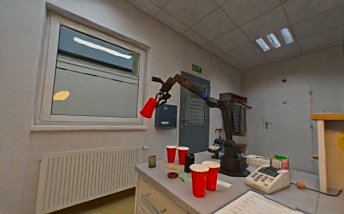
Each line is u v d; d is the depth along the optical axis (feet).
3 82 3.748
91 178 4.784
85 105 5.336
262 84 12.083
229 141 2.685
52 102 4.694
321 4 5.887
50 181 4.092
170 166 2.803
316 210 1.537
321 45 8.889
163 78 7.337
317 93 9.355
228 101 11.754
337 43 8.611
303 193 1.905
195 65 9.105
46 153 4.116
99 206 5.046
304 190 1.993
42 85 4.551
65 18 5.005
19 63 3.952
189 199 1.656
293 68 10.473
